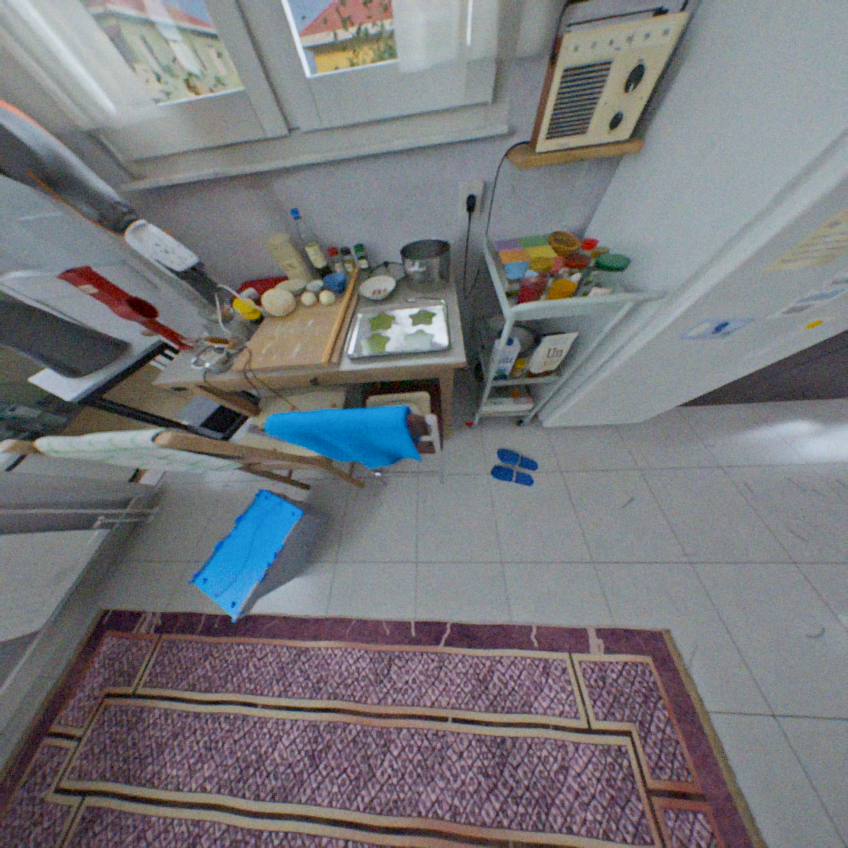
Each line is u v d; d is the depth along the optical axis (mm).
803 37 305
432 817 598
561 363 950
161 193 676
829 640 702
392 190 678
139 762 699
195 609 908
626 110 468
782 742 611
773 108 335
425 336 593
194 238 788
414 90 521
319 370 566
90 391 698
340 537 1003
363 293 710
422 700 712
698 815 563
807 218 323
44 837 640
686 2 384
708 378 728
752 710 645
